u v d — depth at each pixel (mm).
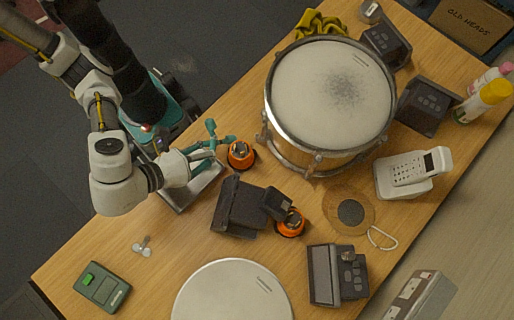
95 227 811
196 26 2056
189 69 1965
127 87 1175
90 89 746
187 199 834
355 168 873
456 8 1811
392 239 821
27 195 1723
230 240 811
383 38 881
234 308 746
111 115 693
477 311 466
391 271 861
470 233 651
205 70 1966
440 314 531
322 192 852
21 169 1763
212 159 775
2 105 1868
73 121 1850
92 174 591
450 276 596
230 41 2029
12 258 1630
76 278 776
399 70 964
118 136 615
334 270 694
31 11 2052
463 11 1797
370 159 881
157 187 674
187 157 703
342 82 732
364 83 732
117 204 614
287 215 763
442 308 534
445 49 989
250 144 885
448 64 974
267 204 719
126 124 1424
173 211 828
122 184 602
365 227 820
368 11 991
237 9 2101
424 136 904
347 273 703
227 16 2083
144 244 794
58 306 758
